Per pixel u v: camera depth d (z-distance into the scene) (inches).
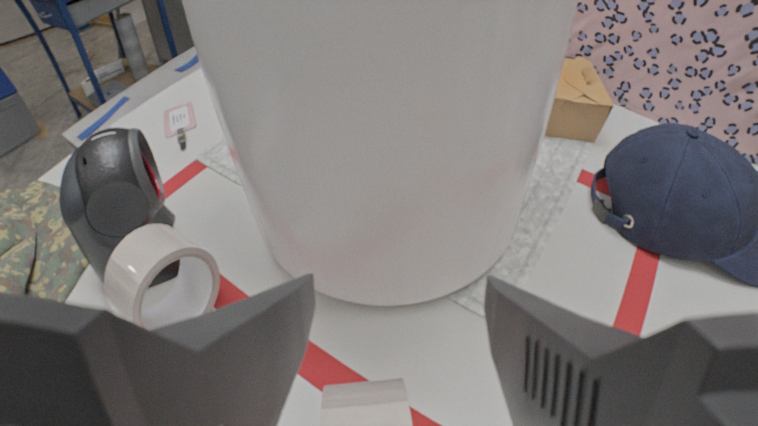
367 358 12.88
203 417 2.31
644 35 19.13
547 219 16.45
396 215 10.12
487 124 8.65
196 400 2.25
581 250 15.43
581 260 15.10
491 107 8.34
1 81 76.82
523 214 16.70
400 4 6.29
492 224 11.80
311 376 12.48
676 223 13.46
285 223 11.58
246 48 7.49
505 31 7.08
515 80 8.11
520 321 3.22
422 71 7.29
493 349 3.86
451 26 6.70
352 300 13.36
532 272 14.87
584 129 19.43
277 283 15.00
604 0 19.36
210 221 17.30
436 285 12.83
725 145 13.32
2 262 14.60
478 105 8.16
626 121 21.70
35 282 14.80
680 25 17.48
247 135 9.61
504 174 10.33
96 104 76.81
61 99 102.15
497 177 10.22
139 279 10.80
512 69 7.84
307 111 8.13
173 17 89.64
